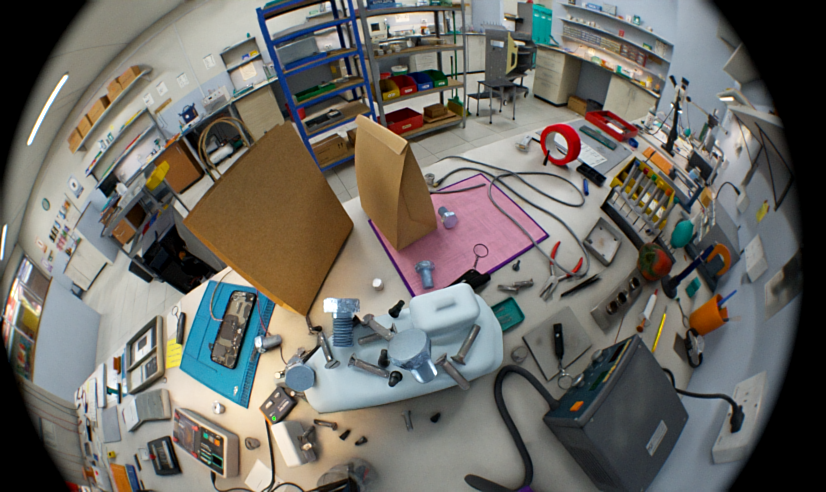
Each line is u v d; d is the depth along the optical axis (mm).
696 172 383
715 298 161
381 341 201
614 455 118
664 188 437
